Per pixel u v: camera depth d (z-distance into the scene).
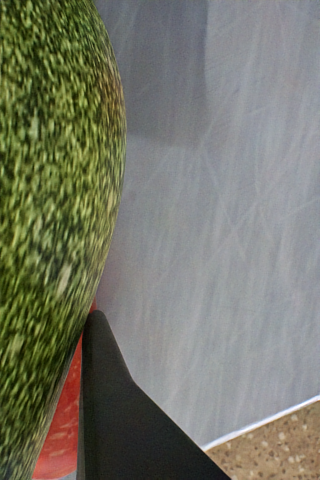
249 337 0.356
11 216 0.139
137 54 0.331
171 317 0.354
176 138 0.338
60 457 0.326
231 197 0.342
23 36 0.138
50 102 0.140
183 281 0.351
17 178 0.138
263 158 0.339
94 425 0.131
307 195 0.342
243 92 0.333
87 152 0.145
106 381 0.144
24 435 0.158
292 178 0.340
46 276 0.145
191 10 0.326
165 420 0.133
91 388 0.142
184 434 0.130
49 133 0.140
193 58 0.330
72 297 0.152
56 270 0.147
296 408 0.363
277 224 0.345
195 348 0.357
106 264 0.350
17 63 0.137
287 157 0.338
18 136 0.137
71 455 0.327
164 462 0.122
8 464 0.158
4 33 0.136
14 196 0.138
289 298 0.351
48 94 0.139
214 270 0.349
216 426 0.365
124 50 0.330
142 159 0.340
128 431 0.129
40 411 0.159
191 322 0.355
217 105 0.334
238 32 0.328
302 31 0.327
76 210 0.146
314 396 0.361
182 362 0.359
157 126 0.337
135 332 0.356
